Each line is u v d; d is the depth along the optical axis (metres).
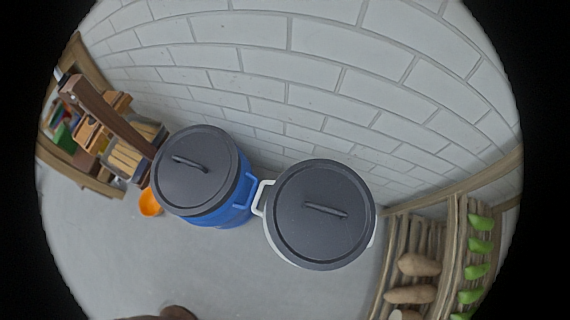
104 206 0.797
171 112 0.668
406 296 0.477
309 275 0.700
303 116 0.445
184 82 0.456
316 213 0.393
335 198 0.408
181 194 0.409
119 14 0.222
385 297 0.512
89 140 0.317
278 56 0.302
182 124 0.749
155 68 0.420
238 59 0.334
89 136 0.320
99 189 0.639
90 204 0.792
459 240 0.324
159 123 0.596
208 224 0.483
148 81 0.493
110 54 0.375
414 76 0.228
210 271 0.700
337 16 0.198
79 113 0.363
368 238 0.358
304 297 0.657
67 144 0.604
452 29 0.120
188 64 0.381
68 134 0.596
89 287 0.533
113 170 0.514
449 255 0.298
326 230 0.377
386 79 0.262
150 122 0.622
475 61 0.131
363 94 0.314
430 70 0.202
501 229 0.264
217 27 0.268
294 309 0.633
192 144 0.470
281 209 0.398
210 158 0.452
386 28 0.183
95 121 0.356
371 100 0.319
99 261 0.641
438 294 0.266
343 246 0.360
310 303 0.644
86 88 0.215
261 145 0.683
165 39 0.311
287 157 0.704
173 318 0.506
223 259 0.727
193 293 0.647
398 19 0.161
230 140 0.466
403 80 0.246
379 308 0.608
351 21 0.197
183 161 0.405
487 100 0.163
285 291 0.670
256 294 0.663
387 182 0.601
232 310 0.625
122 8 0.206
